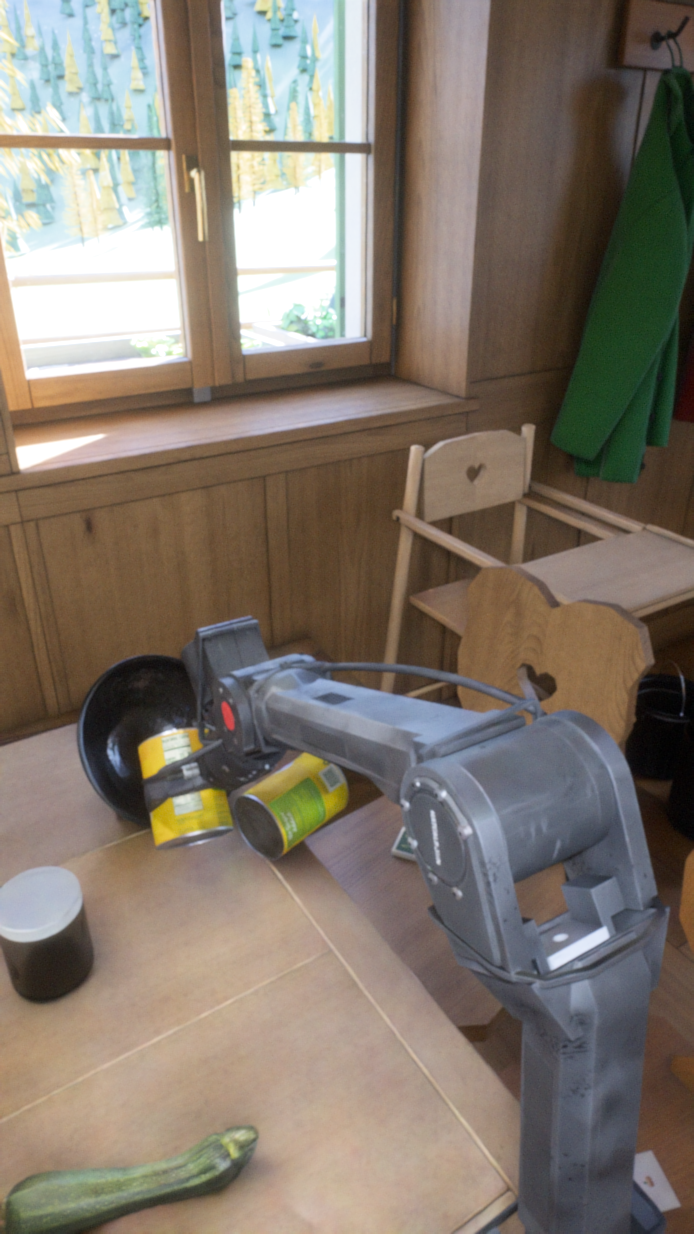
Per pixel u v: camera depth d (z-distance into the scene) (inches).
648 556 62.18
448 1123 24.84
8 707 62.10
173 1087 25.80
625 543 64.36
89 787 38.40
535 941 13.38
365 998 28.60
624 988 12.89
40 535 58.21
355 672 80.41
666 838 77.65
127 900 32.42
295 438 65.65
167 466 61.05
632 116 71.80
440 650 85.83
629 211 71.21
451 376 74.45
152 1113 25.09
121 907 32.11
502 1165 23.79
